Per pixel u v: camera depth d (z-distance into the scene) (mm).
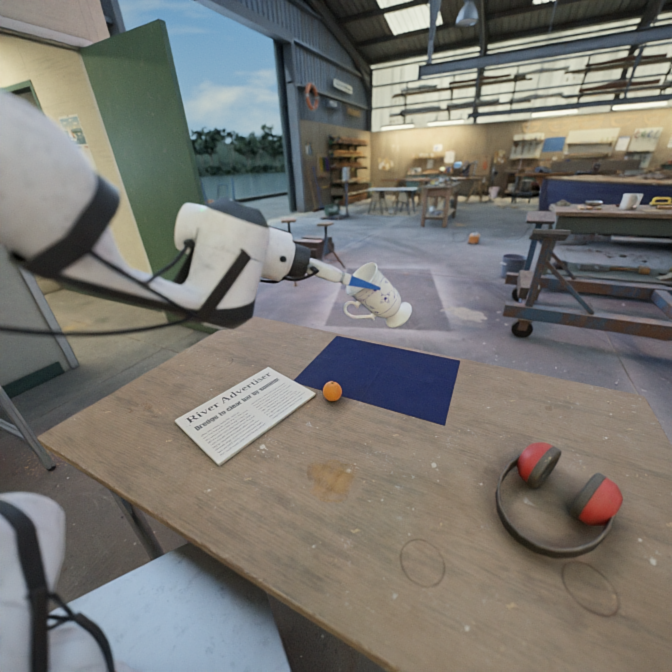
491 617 418
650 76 9105
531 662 379
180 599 546
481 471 613
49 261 266
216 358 1017
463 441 680
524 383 847
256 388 858
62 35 1952
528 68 10248
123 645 496
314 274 517
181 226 458
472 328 2685
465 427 716
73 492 1436
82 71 2317
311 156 9471
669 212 2661
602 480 506
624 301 3057
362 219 8168
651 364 2136
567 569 463
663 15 8628
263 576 469
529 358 2254
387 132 12688
